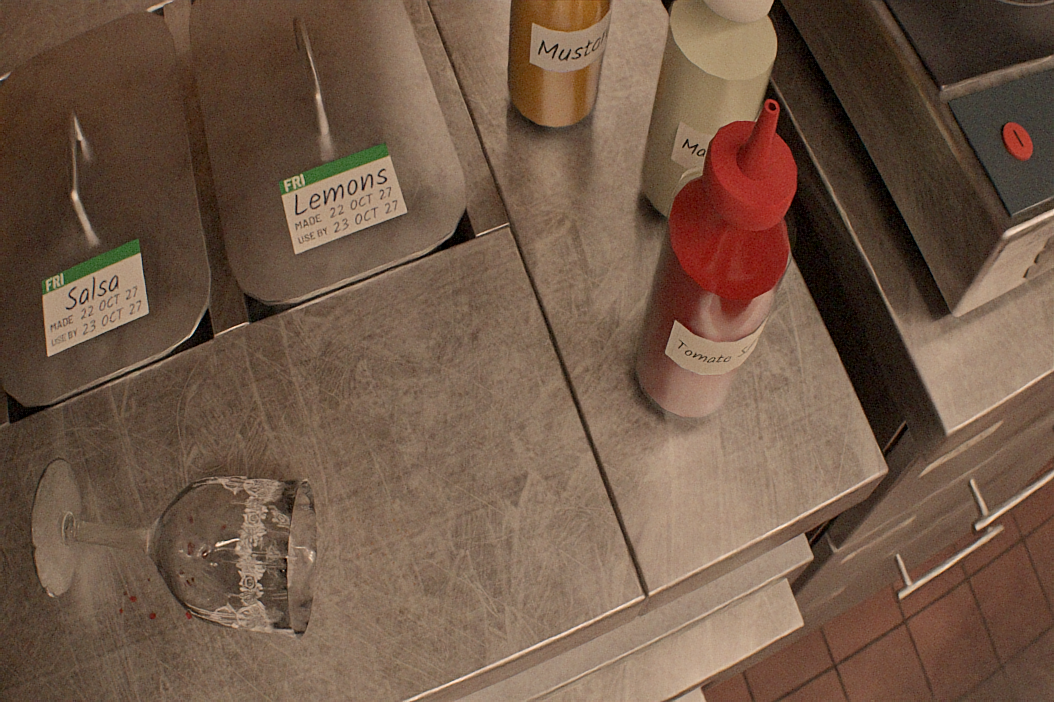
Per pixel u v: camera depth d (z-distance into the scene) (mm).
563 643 504
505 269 582
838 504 542
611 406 549
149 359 542
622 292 579
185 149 602
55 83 618
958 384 566
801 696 1367
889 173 599
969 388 566
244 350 551
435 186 594
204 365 546
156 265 560
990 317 589
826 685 1375
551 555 512
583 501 525
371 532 511
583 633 505
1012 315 591
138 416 530
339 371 549
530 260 585
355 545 508
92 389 536
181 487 514
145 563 495
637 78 650
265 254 568
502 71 646
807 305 583
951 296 565
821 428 550
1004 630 1413
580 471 532
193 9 655
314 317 562
